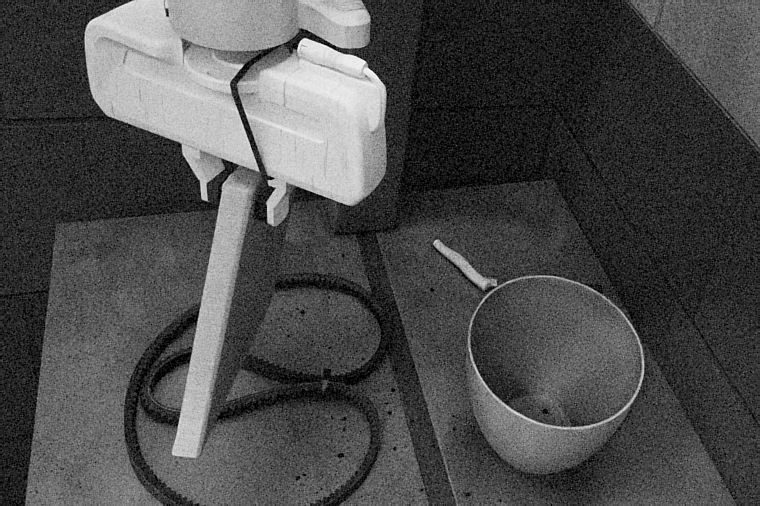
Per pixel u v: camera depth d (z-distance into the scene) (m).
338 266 0.897
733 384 0.822
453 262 0.954
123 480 0.640
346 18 0.471
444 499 0.714
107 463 0.646
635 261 0.988
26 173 0.840
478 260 0.977
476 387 0.686
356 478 0.689
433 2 0.984
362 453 0.723
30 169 0.840
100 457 0.648
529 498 0.739
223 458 0.679
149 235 0.849
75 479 0.629
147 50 0.463
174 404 0.705
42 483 0.619
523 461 0.700
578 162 1.117
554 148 1.185
